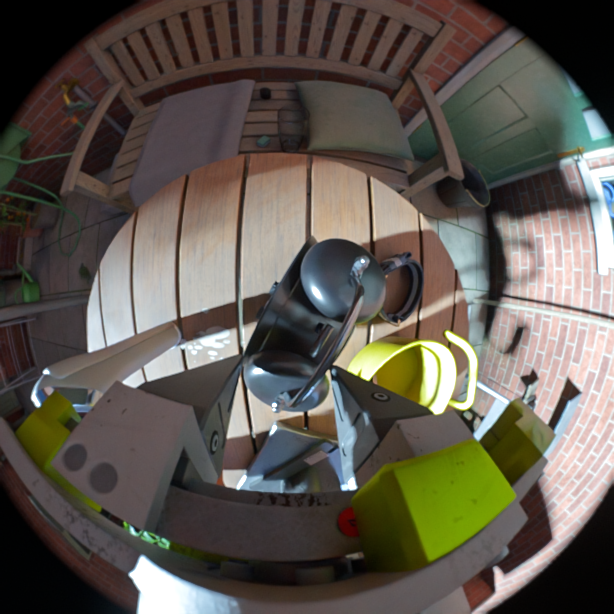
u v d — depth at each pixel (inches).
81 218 25.68
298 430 9.37
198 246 7.78
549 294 22.40
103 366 3.22
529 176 19.84
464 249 40.87
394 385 9.93
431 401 8.51
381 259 8.94
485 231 41.38
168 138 14.59
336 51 9.41
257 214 7.93
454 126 20.14
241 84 13.71
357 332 9.30
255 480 9.44
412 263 8.28
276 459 9.32
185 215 7.45
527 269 29.10
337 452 9.33
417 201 37.35
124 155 13.70
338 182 8.13
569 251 14.51
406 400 2.46
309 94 13.68
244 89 14.05
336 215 8.37
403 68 10.97
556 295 20.16
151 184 15.48
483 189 29.17
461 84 9.07
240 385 8.95
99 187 12.34
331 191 8.17
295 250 8.39
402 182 19.58
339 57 10.45
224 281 8.18
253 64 11.20
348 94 13.46
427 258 9.27
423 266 9.32
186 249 7.71
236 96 14.16
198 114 14.52
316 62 11.58
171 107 13.24
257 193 7.77
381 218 8.65
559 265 18.34
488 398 40.59
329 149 16.85
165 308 7.94
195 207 7.46
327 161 7.89
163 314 7.97
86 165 18.56
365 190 8.34
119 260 7.14
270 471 9.45
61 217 22.46
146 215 7.07
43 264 23.25
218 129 15.33
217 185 7.44
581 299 12.41
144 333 5.73
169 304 7.95
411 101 17.89
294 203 8.06
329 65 12.02
